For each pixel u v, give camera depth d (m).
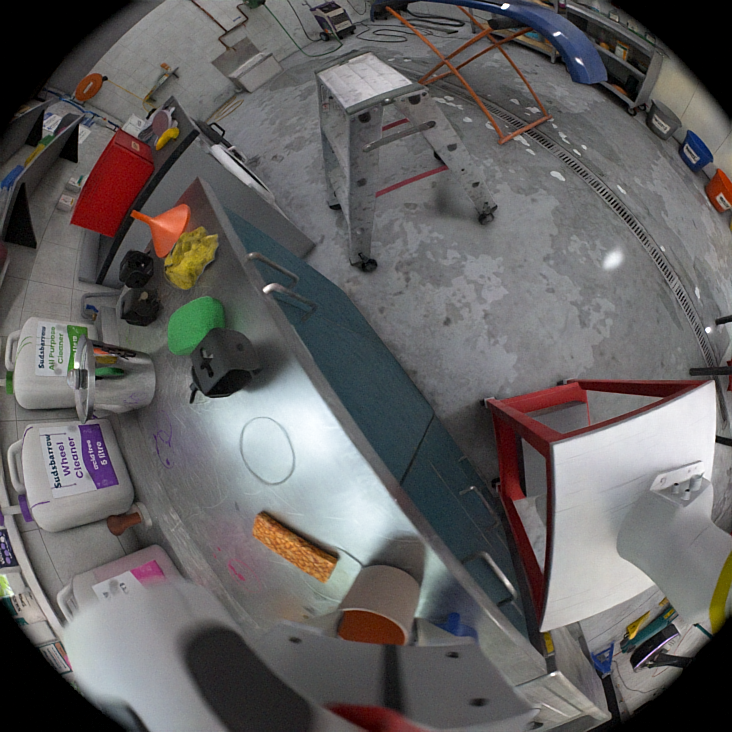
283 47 1.506
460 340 1.093
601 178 0.846
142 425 0.403
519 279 1.019
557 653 0.212
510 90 0.976
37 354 0.237
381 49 1.285
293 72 1.580
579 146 0.870
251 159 1.558
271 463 0.297
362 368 0.591
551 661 0.181
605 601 0.212
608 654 0.538
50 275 0.391
